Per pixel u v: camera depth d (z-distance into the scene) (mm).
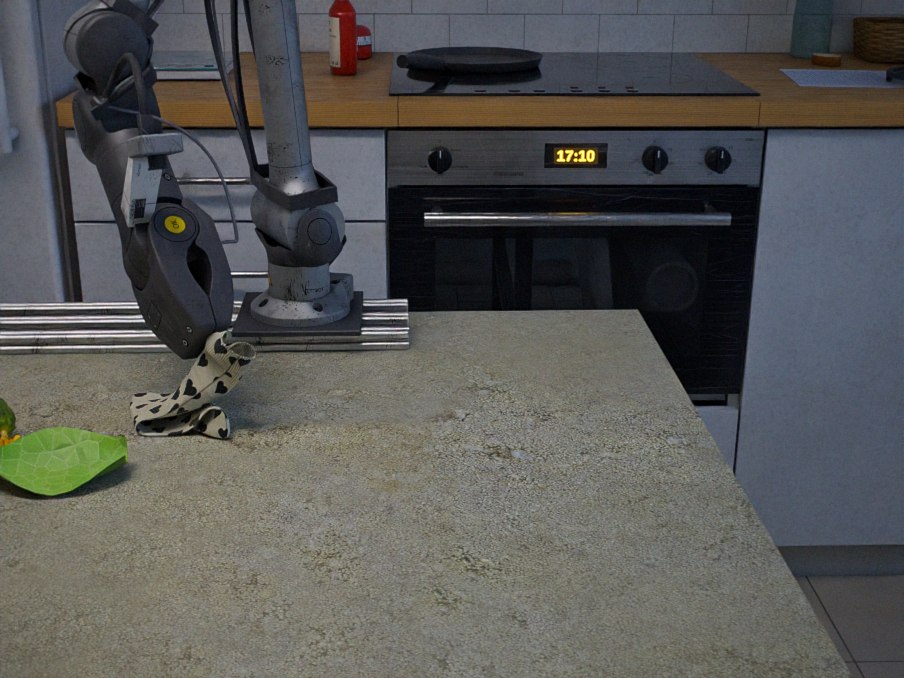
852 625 2115
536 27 2414
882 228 1964
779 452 2100
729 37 2431
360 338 1265
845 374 2052
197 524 920
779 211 1949
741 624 797
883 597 2200
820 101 1873
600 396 1158
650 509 946
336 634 785
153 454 1034
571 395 1160
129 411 1101
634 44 2431
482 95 1905
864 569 2265
